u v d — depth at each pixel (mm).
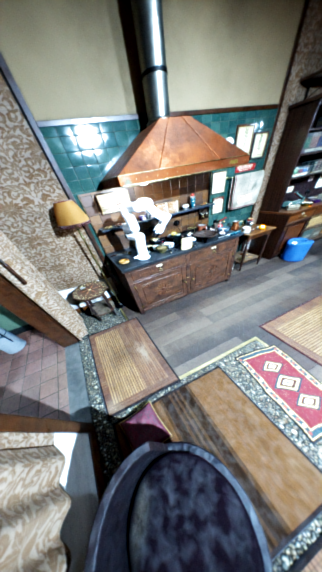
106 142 1256
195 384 1265
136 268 1471
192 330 1704
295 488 805
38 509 498
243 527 542
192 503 595
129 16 954
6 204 1251
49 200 1342
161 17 883
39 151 1148
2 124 1013
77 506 691
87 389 1367
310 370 1230
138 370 1427
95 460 947
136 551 535
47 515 508
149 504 607
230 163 1264
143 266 1490
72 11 875
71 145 1189
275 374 1238
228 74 1298
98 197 1444
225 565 494
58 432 809
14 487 490
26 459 558
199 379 1291
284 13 1209
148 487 641
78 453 868
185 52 1132
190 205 1814
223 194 1979
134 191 1541
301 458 881
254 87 1424
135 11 868
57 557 487
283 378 1209
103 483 902
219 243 1752
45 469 597
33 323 1402
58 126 1107
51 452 680
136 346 1638
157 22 882
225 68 1269
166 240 1918
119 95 1134
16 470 503
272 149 1871
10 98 967
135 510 602
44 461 606
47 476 601
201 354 1468
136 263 1505
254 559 496
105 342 1738
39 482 569
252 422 1032
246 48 1245
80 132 1166
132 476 621
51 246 1566
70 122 1114
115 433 1088
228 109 1440
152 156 1065
